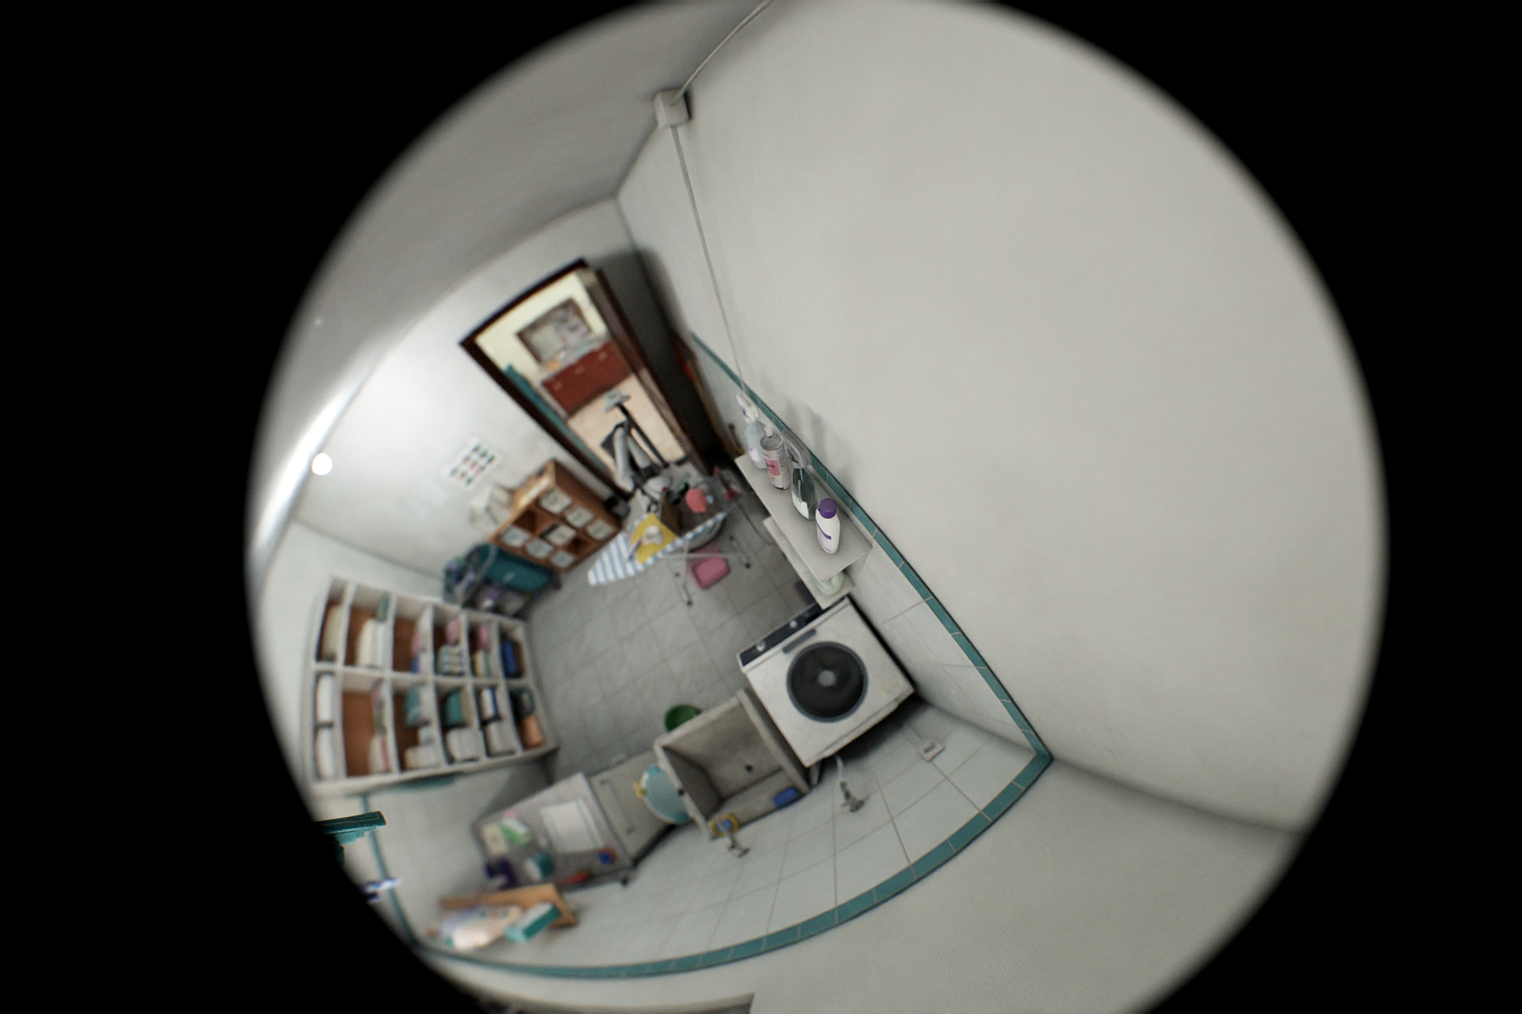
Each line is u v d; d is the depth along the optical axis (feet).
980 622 1.435
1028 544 0.864
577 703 6.066
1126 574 0.538
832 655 5.262
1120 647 0.625
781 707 3.537
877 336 0.909
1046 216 0.245
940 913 0.724
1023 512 0.818
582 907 1.423
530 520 5.893
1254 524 0.183
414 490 2.969
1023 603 1.032
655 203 1.468
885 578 2.433
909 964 0.491
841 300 0.915
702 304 2.328
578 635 6.907
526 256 2.104
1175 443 0.301
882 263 0.649
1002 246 0.364
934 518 1.334
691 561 7.427
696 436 8.623
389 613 2.297
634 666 6.575
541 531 5.935
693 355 4.400
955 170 0.284
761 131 0.430
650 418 10.574
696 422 8.171
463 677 3.835
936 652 2.284
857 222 0.582
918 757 2.547
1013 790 1.267
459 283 1.540
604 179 1.255
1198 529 0.310
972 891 0.762
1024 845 0.846
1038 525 0.783
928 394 0.899
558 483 5.552
